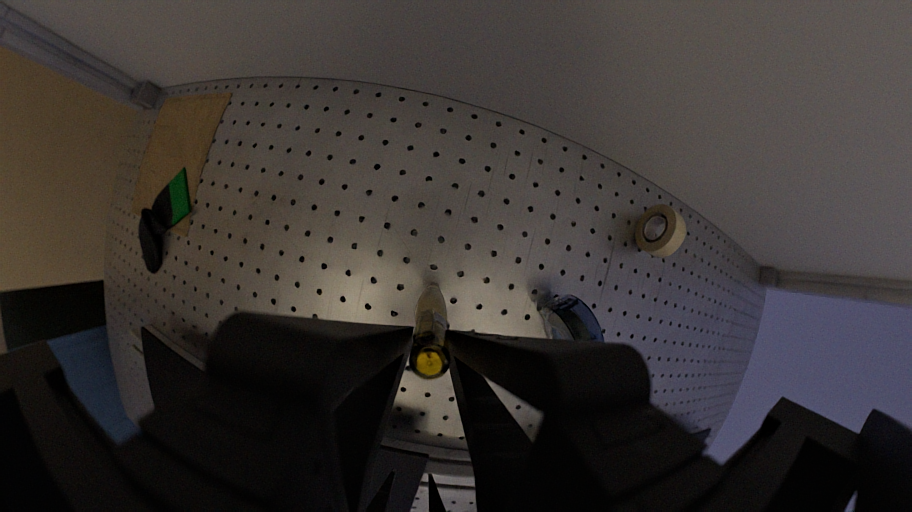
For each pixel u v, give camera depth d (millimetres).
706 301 240
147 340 136
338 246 200
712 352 247
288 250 196
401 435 209
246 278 192
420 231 205
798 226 109
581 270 218
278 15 102
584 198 217
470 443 53
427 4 100
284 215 194
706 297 239
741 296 252
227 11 83
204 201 184
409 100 200
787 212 110
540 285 215
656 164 188
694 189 191
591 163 216
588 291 220
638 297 226
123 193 163
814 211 74
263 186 191
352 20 116
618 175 224
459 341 77
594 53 104
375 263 203
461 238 208
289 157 193
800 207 89
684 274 233
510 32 111
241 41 122
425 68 165
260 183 191
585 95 145
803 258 140
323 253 199
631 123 152
